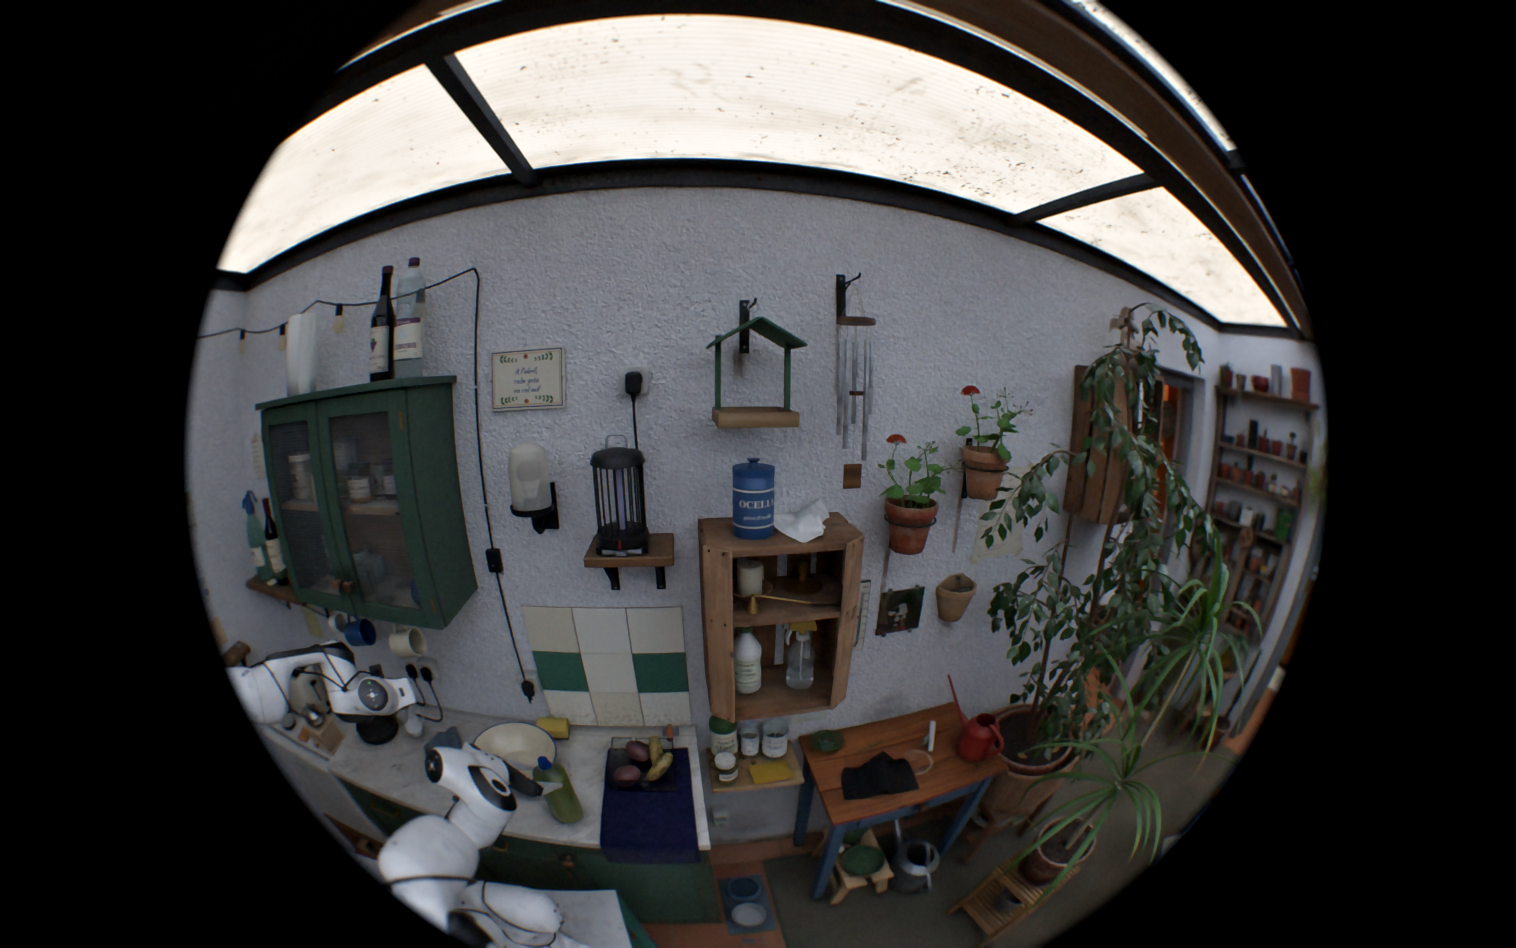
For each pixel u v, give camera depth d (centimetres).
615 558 93.8
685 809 87.9
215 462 59.9
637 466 101.7
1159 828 28.4
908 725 130.2
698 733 124.9
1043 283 117.0
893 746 120.7
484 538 103.2
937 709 136.5
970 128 65.6
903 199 104.4
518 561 105.8
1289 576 88.8
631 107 64.8
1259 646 95.6
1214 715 37.8
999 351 118.0
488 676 109.8
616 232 95.7
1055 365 122.8
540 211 90.9
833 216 103.4
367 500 73.3
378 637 100.9
